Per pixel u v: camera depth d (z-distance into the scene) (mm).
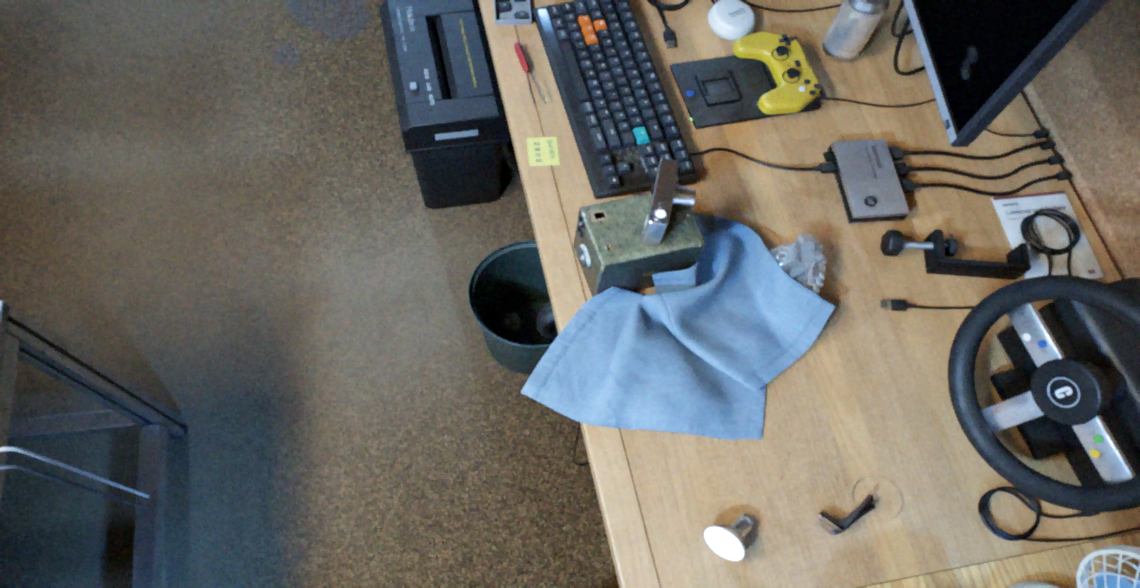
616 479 1002
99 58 2087
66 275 1845
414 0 1740
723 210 1166
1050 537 1008
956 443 1049
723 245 1122
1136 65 1093
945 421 1060
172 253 1883
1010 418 986
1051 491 931
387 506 1687
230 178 1971
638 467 1010
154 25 2139
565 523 1696
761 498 1004
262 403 1756
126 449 1699
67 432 1578
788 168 1187
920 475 1029
